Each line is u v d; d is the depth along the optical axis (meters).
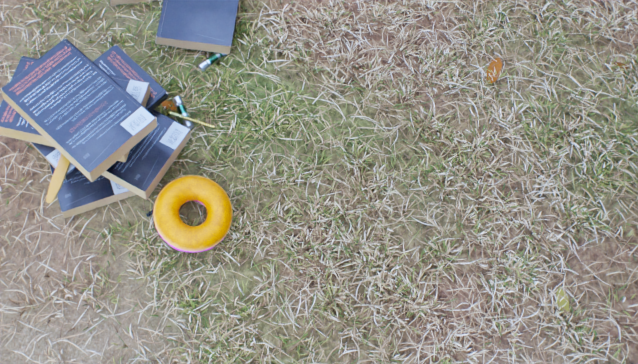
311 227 1.032
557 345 0.981
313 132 1.084
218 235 0.984
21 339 0.957
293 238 1.016
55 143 0.948
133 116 0.957
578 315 0.988
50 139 0.952
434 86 1.130
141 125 0.952
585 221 1.041
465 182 1.057
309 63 1.137
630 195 1.063
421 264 1.010
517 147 1.094
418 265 1.017
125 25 1.150
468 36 1.152
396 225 1.039
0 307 0.972
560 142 1.093
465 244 1.032
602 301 1.008
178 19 1.103
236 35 1.139
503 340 0.981
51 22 1.147
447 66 1.133
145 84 1.005
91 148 0.936
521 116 1.107
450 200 1.057
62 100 0.964
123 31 1.146
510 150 1.092
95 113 0.957
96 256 1.004
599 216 1.048
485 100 1.124
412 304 0.995
